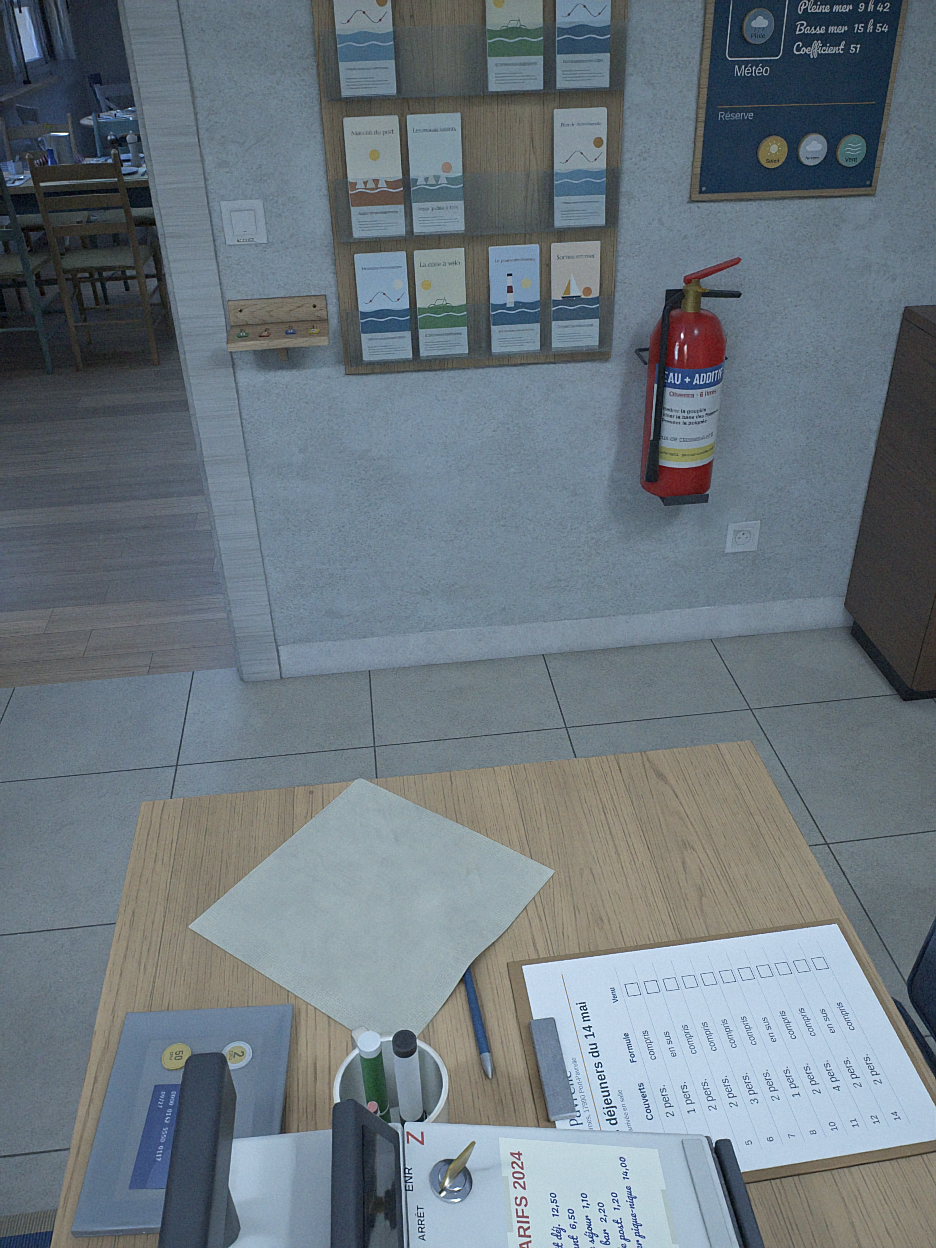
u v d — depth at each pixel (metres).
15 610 2.885
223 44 1.821
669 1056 0.832
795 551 2.581
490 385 2.240
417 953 0.928
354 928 0.955
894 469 2.358
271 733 2.401
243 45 1.826
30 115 6.036
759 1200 0.736
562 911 0.968
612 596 2.585
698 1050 0.836
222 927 0.958
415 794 1.108
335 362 2.168
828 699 2.463
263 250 2.025
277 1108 0.805
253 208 1.973
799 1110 0.789
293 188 1.969
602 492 2.420
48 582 3.013
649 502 2.450
